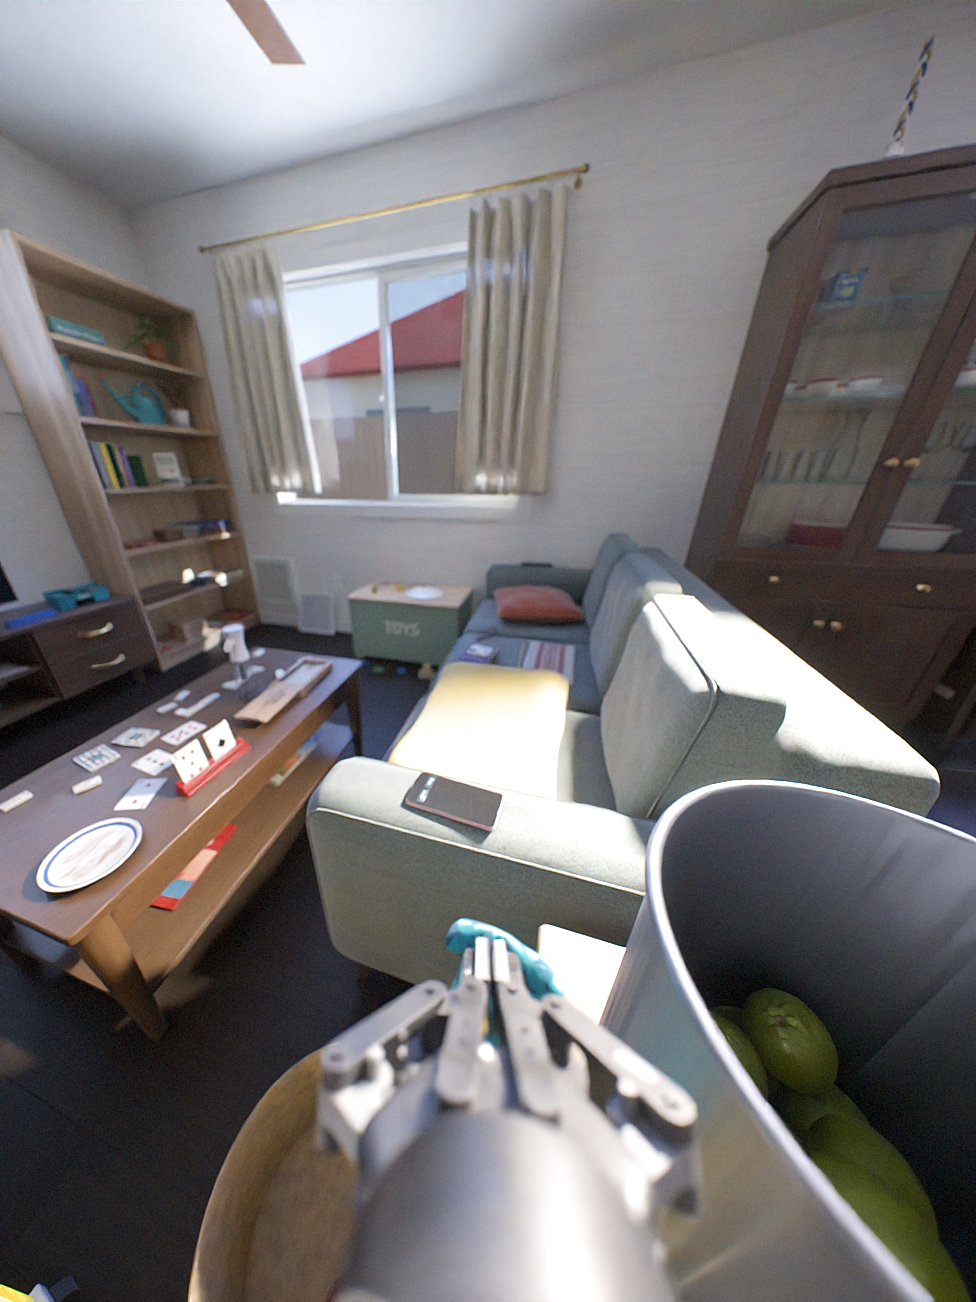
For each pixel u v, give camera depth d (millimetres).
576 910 512
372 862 604
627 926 495
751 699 517
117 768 926
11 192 1695
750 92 1365
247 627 2917
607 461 1942
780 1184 139
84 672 1833
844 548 1486
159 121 1594
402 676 2223
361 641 2361
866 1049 308
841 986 313
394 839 580
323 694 1231
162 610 2563
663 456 1866
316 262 1950
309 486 2416
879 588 1505
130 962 707
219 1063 766
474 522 2260
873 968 293
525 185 1627
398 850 579
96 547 2030
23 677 1777
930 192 1103
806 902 310
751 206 1470
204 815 807
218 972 906
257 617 2999
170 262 2171
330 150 1743
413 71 1403
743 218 1488
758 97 1365
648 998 213
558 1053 154
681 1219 192
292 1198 618
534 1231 71
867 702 1678
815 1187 123
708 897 335
